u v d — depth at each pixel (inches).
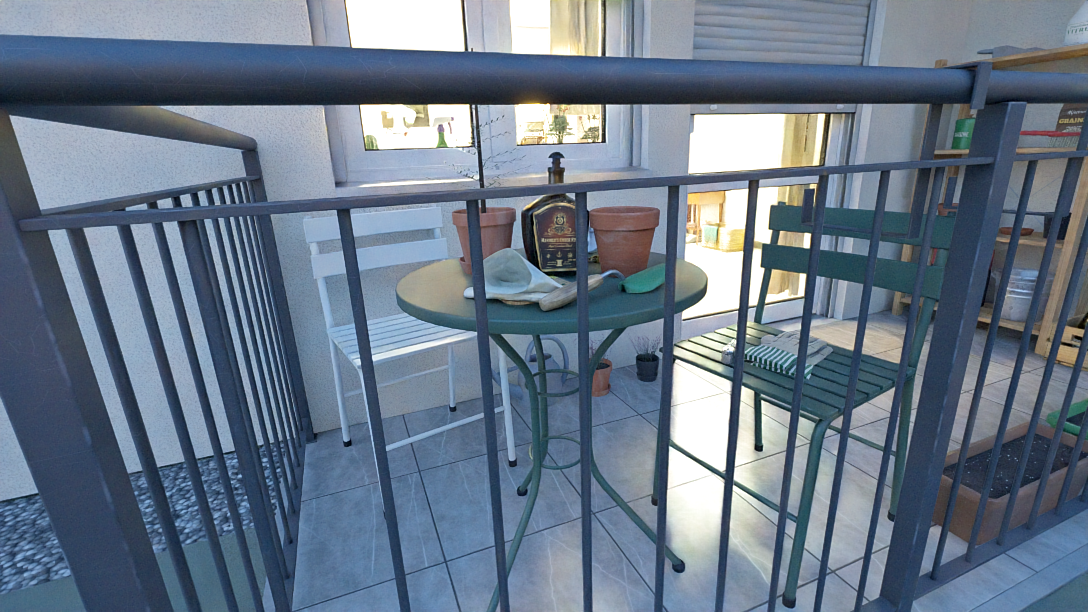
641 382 83.61
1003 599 41.86
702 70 19.26
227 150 59.32
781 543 30.19
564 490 57.59
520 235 76.05
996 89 26.03
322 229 59.57
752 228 22.94
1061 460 51.21
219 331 15.82
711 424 70.08
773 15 85.62
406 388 75.47
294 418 60.07
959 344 30.88
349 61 14.75
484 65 16.20
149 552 17.22
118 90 13.06
